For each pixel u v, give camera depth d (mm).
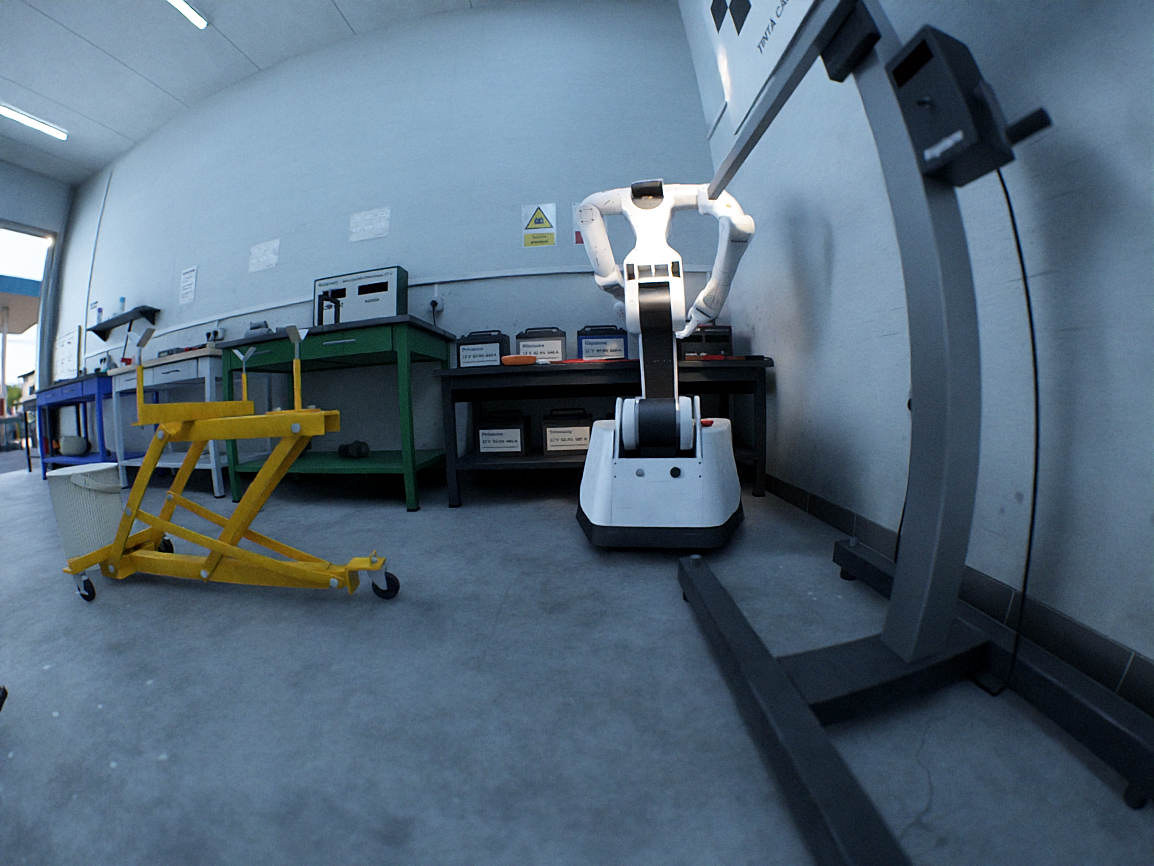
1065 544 391
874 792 301
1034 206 400
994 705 338
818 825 241
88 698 325
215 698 475
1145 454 226
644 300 1350
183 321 2468
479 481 2373
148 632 592
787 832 289
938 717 376
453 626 840
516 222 2336
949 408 400
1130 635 192
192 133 2340
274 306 2407
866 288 1052
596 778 427
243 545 1236
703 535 1106
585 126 2269
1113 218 226
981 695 373
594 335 2029
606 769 443
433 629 823
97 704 326
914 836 211
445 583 1063
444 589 1026
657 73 2212
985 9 275
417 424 2449
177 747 335
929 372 434
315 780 372
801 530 1311
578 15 2184
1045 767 179
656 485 1165
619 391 2321
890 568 739
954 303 388
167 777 274
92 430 2603
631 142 2267
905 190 414
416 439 2456
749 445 2138
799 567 1023
